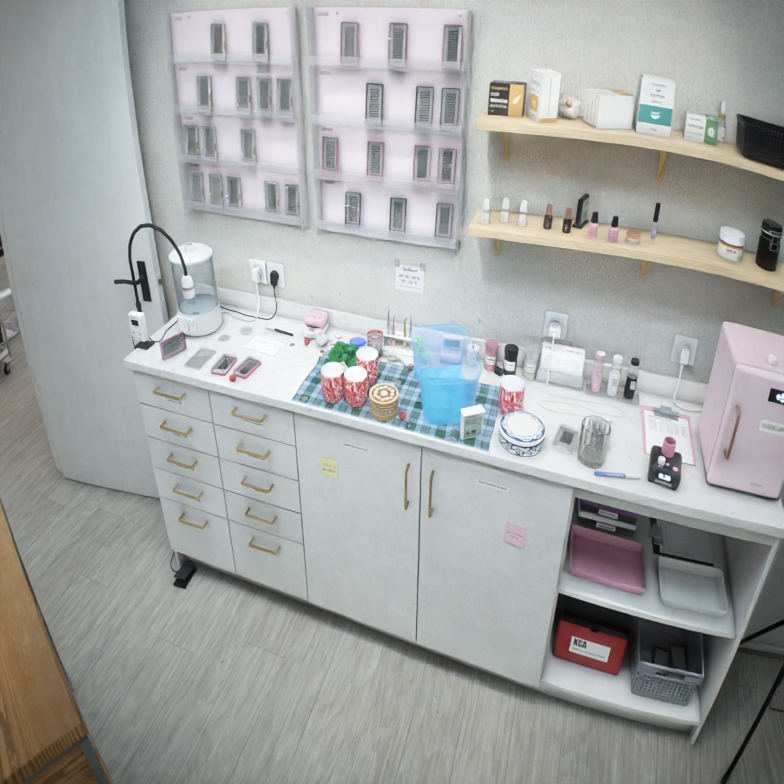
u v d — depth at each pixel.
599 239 1.712
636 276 1.849
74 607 2.450
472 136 1.863
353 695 2.170
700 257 1.617
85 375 2.728
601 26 1.601
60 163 2.279
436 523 1.932
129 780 1.889
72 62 2.082
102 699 2.125
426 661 2.275
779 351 1.505
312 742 2.036
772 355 1.463
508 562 1.884
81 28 2.016
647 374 1.947
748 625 2.196
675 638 2.172
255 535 2.312
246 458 2.149
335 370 1.958
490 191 1.912
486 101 1.805
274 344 2.241
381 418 1.853
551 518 1.752
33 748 0.944
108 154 2.217
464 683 2.204
